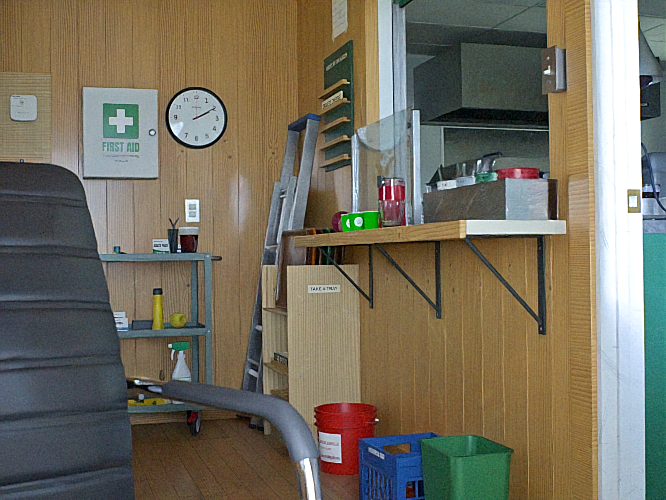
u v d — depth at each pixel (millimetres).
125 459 1258
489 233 2152
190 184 4514
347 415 3309
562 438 2245
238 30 4597
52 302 1254
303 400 3678
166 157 4479
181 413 4474
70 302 1273
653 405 2265
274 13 4655
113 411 1260
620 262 2085
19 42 4272
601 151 2087
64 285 1275
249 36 4614
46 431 1183
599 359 2087
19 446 1158
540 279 2328
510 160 3287
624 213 2090
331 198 4135
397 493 2568
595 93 2090
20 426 1165
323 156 4252
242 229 4591
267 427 4122
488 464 2342
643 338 2135
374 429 3600
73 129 4344
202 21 4541
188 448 3837
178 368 4142
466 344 2776
